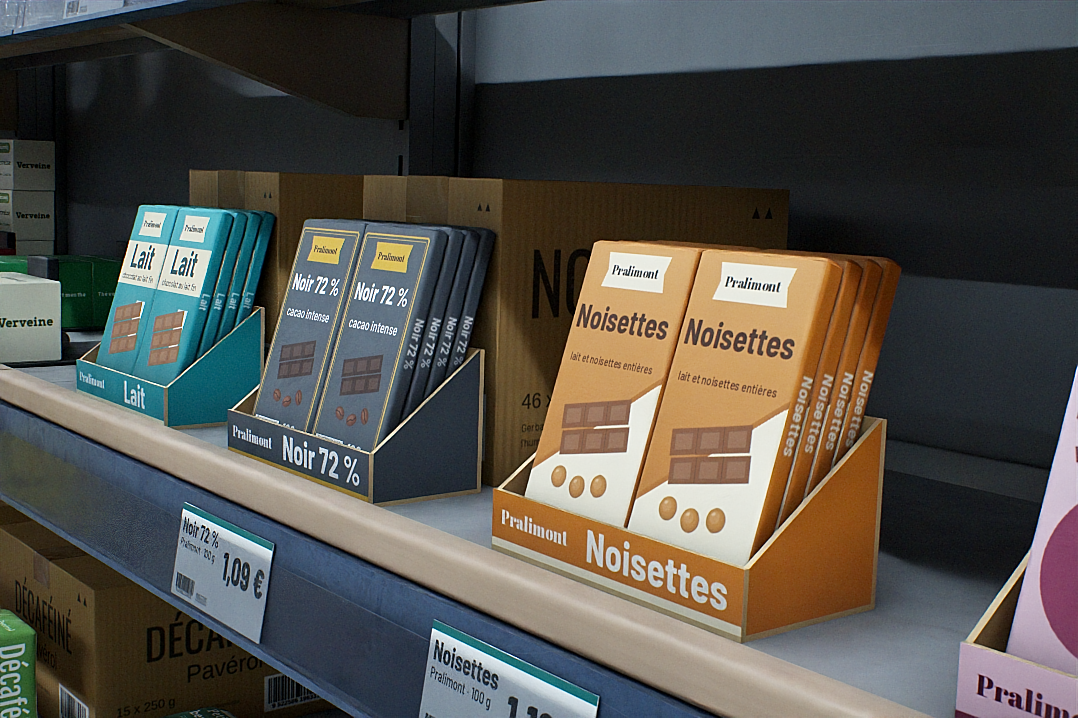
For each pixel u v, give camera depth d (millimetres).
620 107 1267
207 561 842
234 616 809
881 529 779
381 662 692
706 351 635
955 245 996
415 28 1387
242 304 1042
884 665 554
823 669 547
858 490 611
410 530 688
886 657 563
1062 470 488
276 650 773
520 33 1376
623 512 649
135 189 2151
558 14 1329
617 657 562
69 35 1728
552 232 858
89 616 1356
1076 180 920
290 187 1053
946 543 752
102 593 1348
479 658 628
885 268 621
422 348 810
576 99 1315
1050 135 933
